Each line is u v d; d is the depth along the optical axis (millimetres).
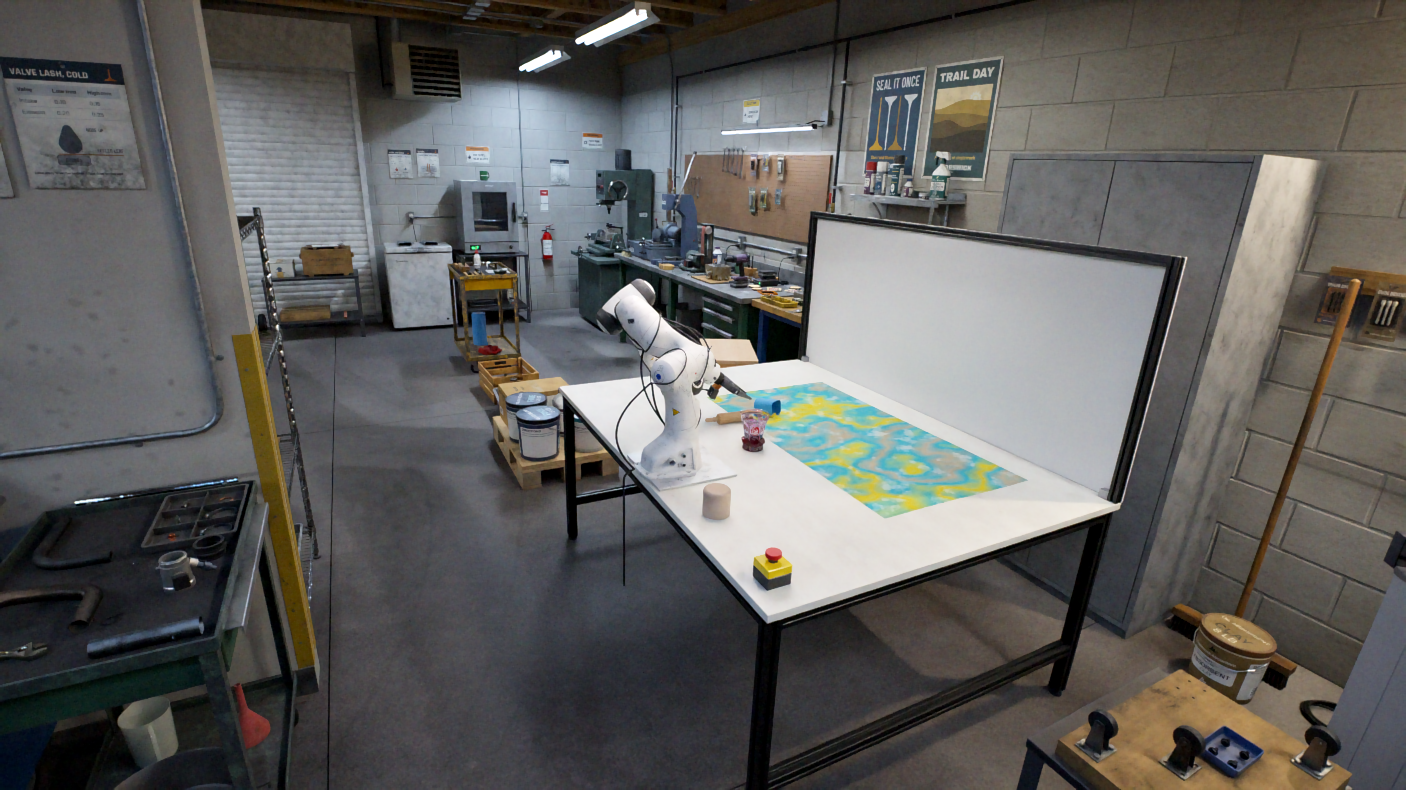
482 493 3503
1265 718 2184
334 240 6632
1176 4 2540
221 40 5575
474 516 3274
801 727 2098
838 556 1689
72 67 1461
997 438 2413
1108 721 1170
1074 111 2953
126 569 1443
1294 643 2442
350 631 2444
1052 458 2221
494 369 5146
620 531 3191
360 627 2467
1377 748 1413
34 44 1424
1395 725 1375
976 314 2434
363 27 6256
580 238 7857
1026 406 2289
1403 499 2126
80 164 1514
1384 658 1426
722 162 5697
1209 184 2112
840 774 1936
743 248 5568
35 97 1447
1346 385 2225
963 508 1957
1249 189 2017
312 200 6446
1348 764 1486
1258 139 2363
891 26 3852
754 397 2846
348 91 6343
